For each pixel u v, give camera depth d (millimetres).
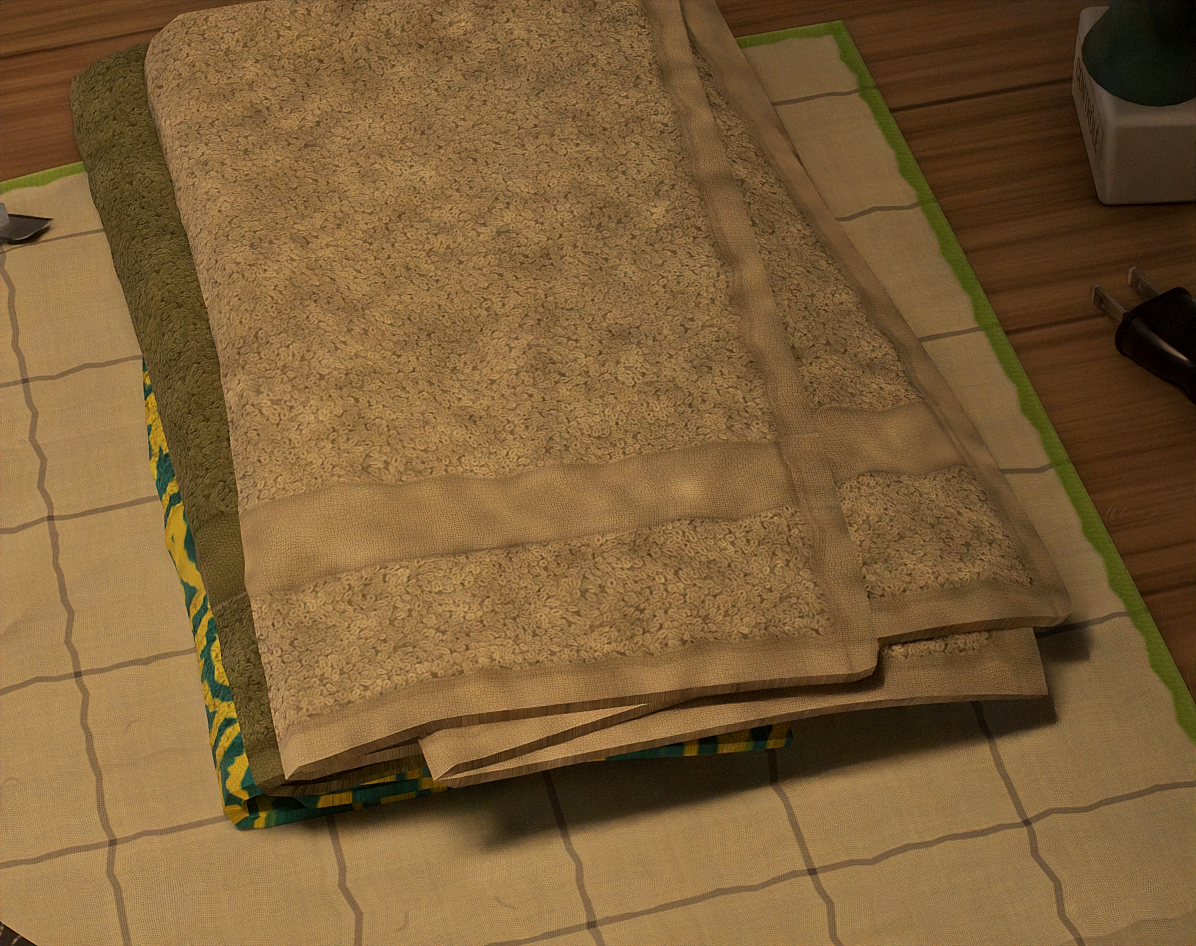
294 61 761
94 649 693
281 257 701
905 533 663
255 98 751
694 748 653
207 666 674
